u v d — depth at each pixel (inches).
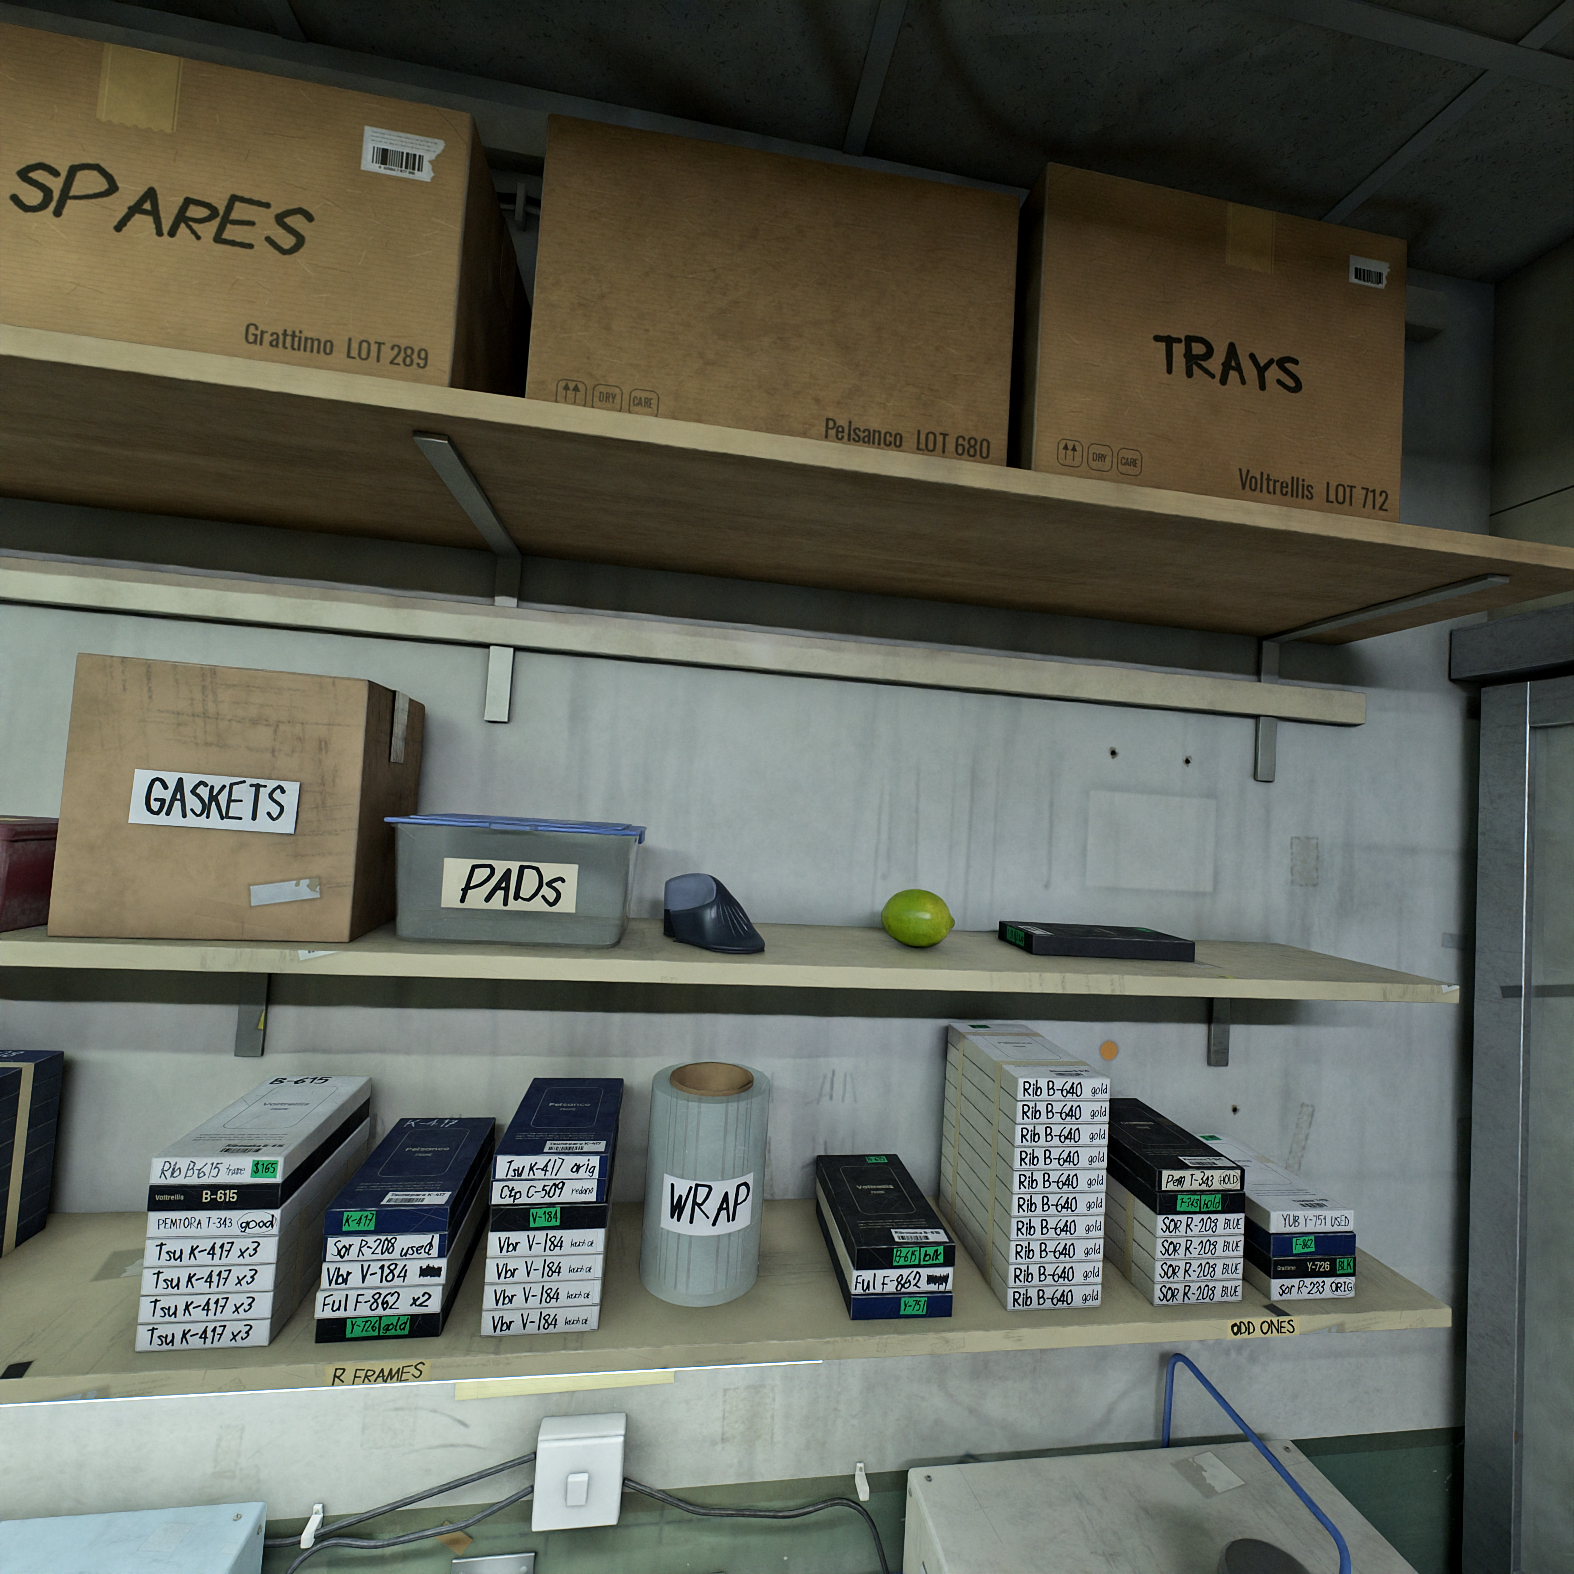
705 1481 31.63
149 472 25.32
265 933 22.73
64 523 29.05
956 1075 31.59
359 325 20.86
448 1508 30.01
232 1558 25.44
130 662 22.17
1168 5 27.68
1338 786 37.68
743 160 23.87
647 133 23.49
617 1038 31.68
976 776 34.64
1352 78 29.90
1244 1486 31.43
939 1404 33.34
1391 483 26.87
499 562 31.28
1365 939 37.63
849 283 24.18
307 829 23.13
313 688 23.34
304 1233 24.04
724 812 32.73
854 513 25.00
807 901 33.18
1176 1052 35.76
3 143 19.65
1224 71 29.94
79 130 19.94
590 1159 23.75
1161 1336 25.87
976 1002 34.26
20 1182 25.92
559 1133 25.08
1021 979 25.51
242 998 29.18
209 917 22.42
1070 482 22.99
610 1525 30.97
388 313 20.99
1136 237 25.50
